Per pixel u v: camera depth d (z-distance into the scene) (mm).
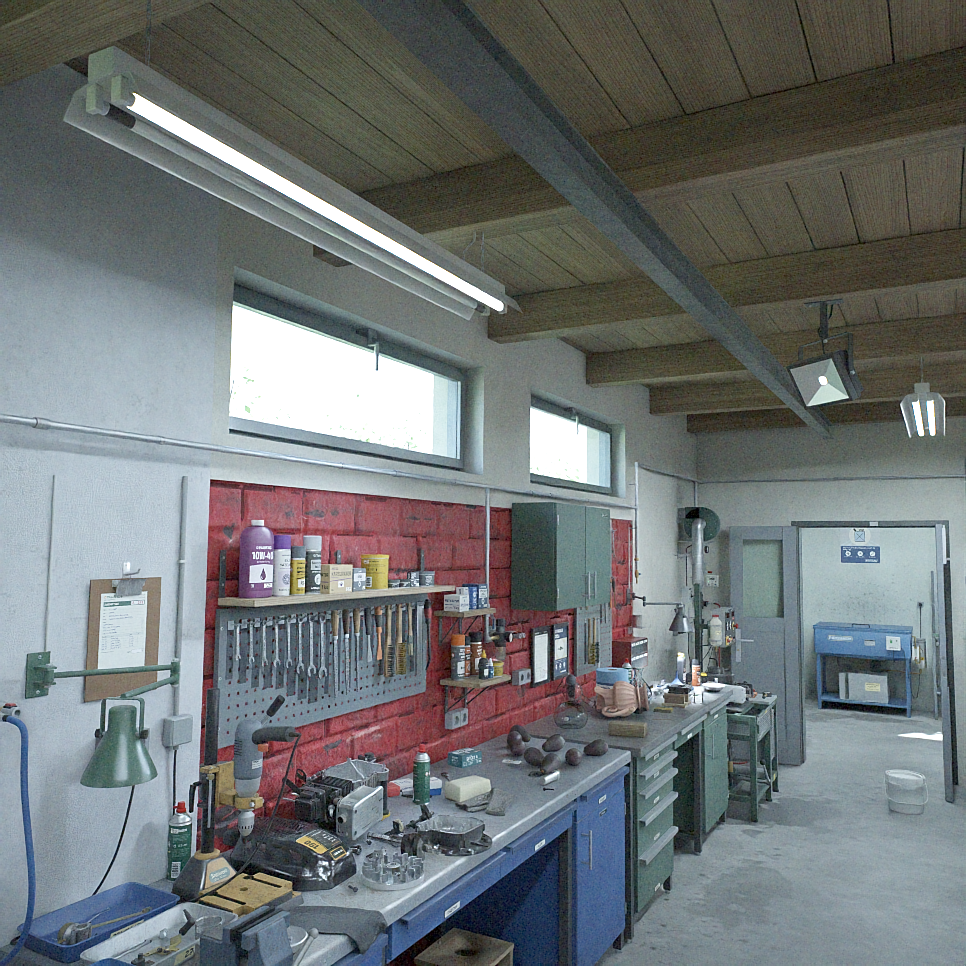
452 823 2813
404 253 2309
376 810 2760
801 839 5403
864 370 5885
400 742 3502
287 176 1812
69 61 2212
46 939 1938
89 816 2225
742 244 3473
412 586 3414
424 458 3872
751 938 4030
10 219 2079
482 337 4215
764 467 7594
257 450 2801
